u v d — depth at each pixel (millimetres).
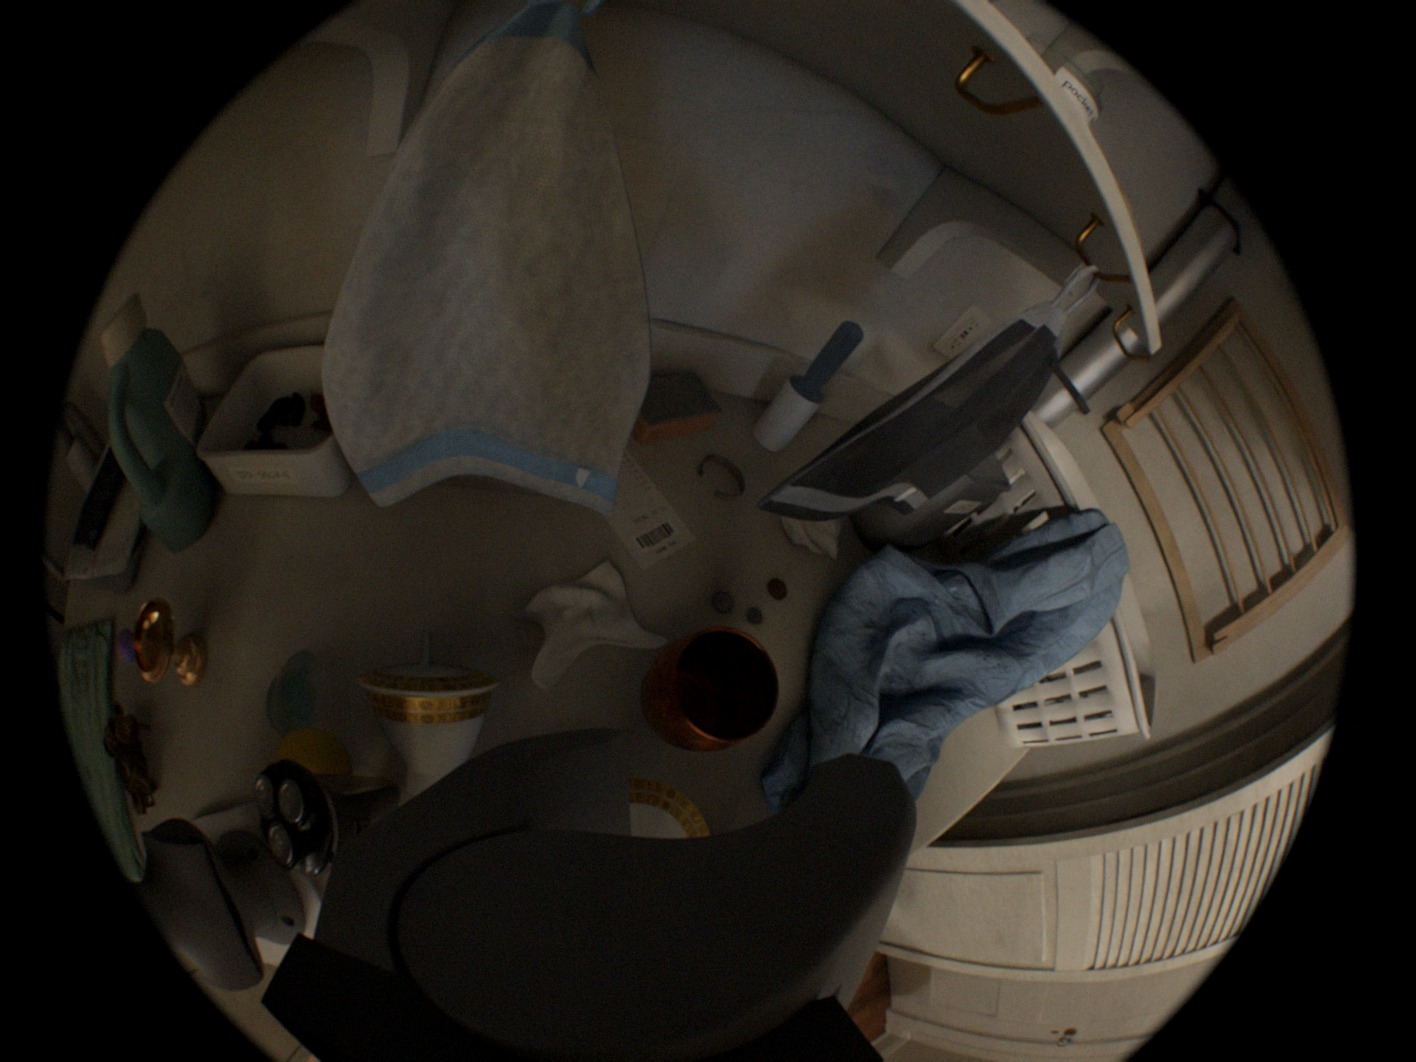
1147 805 305
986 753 460
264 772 88
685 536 422
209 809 95
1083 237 102
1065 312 140
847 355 407
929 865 687
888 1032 737
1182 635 355
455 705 200
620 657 339
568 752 91
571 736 109
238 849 90
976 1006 512
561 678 311
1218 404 225
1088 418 551
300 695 203
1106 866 290
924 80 81
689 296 420
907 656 395
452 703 199
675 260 371
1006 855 504
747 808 316
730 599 407
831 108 199
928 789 395
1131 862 247
